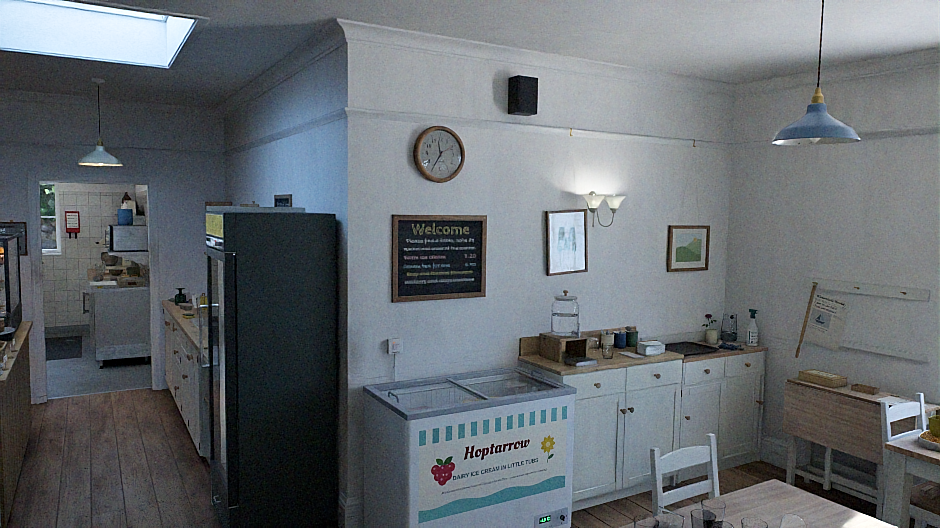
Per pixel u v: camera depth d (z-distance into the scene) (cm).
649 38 366.6
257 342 349.3
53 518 384.3
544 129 415.8
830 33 351.2
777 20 328.9
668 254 479.7
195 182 655.9
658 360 422.2
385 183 366.9
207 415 453.7
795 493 256.7
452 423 324.6
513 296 416.3
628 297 466.0
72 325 936.5
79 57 433.5
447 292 391.0
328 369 370.3
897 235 405.8
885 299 412.9
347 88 352.1
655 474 259.6
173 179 645.7
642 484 430.6
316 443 370.2
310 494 370.8
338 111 357.6
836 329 437.0
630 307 467.7
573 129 426.4
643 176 464.0
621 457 412.4
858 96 423.9
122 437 518.6
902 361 405.4
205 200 661.9
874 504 419.5
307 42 382.1
